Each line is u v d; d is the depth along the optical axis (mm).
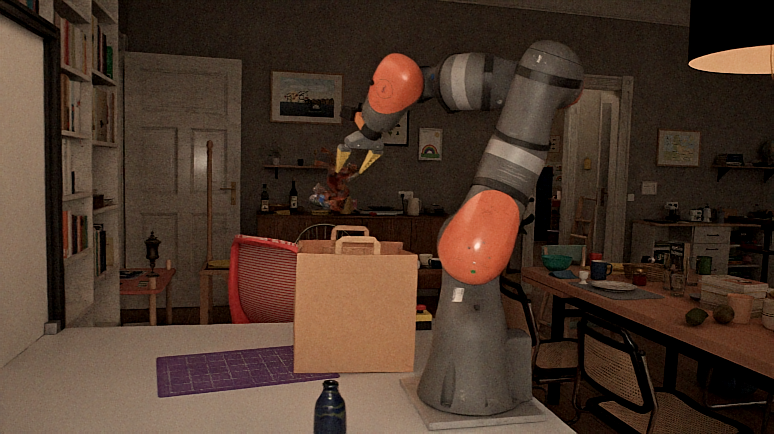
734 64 2600
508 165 1258
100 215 3044
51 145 1793
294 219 5153
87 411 1252
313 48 5509
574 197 8164
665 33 6339
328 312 1522
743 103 6648
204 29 5276
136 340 1768
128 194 4958
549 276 3076
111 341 1749
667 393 2225
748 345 1885
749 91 6653
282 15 5419
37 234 1735
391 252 1816
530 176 1269
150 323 3284
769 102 6731
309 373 1529
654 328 2224
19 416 1211
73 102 2340
